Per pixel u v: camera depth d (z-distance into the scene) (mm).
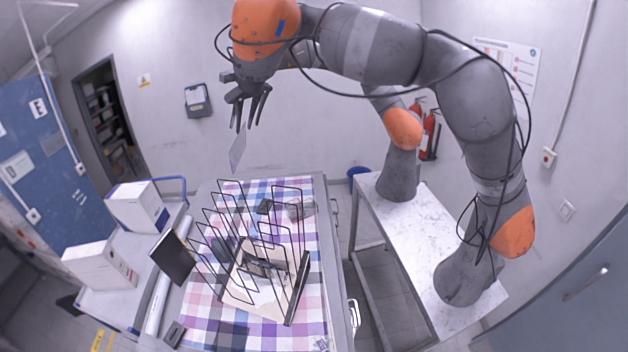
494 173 293
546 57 508
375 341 1152
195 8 1402
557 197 580
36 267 1082
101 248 539
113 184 2433
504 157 246
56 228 788
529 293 676
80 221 1057
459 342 982
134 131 2029
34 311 776
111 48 1396
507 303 836
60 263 904
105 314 511
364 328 1248
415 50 263
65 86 1435
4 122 399
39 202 663
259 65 376
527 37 578
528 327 509
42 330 679
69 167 980
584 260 318
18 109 479
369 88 864
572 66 385
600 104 304
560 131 536
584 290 293
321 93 2020
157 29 1436
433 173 1962
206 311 601
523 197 320
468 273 526
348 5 262
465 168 1436
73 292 1152
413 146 880
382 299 1424
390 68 276
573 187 481
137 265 771
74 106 1633
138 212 859
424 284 683
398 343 1107
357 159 2456
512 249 357
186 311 589
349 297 1474
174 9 1357
